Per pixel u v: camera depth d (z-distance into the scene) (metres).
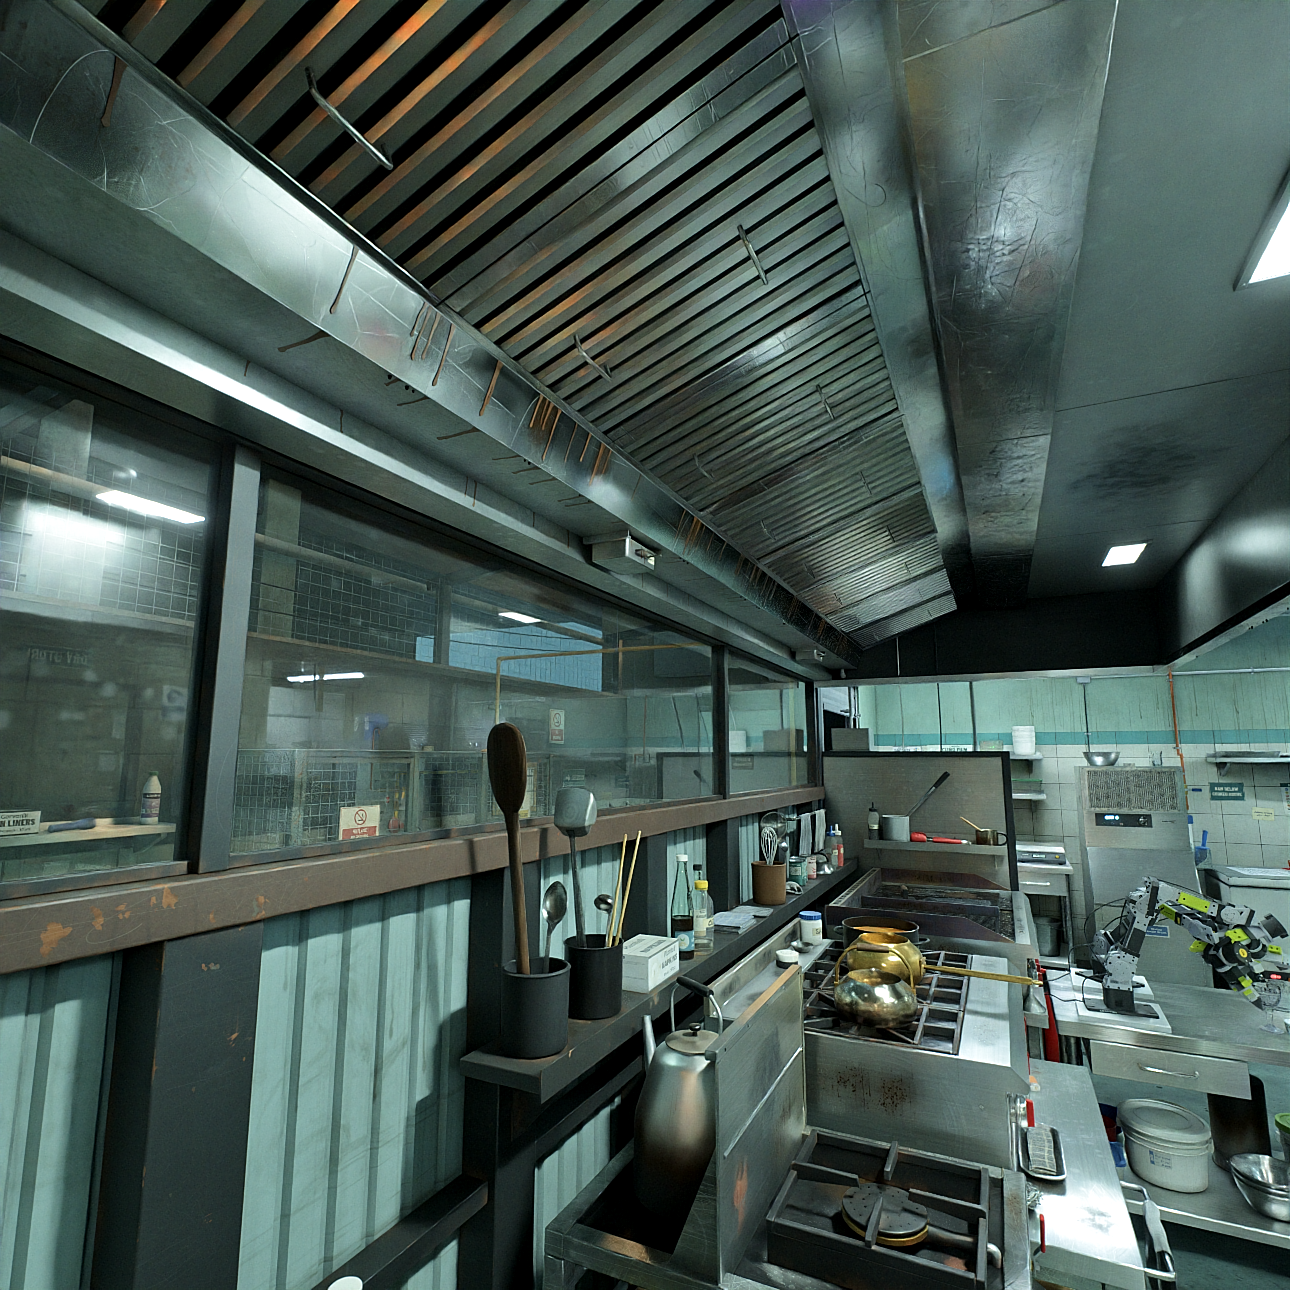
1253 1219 2.256
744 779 6.712
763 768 6.646
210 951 0.958
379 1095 1.310
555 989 1.390
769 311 1.228
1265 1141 2.488
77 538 3.389
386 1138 1.315
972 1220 1.202
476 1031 1.508
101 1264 0.882
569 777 6.324
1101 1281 1.372
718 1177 1.130
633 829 2.042
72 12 0.613
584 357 1.144
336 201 0.833
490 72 0.790
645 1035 1.564
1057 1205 1.539
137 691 3.191
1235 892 4.509
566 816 1.607
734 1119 1.212
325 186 0.813
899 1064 1.590
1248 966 2.405
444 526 1.444
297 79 0.709
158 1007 0.898
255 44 0.673
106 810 3.052
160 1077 0.893
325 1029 1.214
